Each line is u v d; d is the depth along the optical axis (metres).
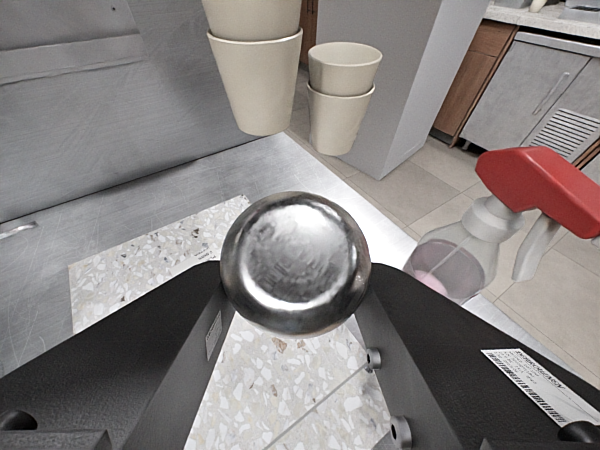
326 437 0.246
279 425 0.252
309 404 0.264
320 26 1.582
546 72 1.511
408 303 0.075
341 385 0.275
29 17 0.306
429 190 1.829
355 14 1.395
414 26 1.229
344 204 0.463
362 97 0.253
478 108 1.879
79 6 0.322
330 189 0.490
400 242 0.405
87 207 0.458
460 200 1.760
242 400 0.266
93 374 0.051
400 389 0.061
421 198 1.774
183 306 0.073
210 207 0.458
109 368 0.052
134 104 0.426
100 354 0.056
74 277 0.362
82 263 0.377
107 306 0.333
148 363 0.054
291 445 0.243
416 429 0.053
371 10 1.327
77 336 0.062
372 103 1.605
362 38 1.436
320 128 0.287
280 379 0.278
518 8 1.611
